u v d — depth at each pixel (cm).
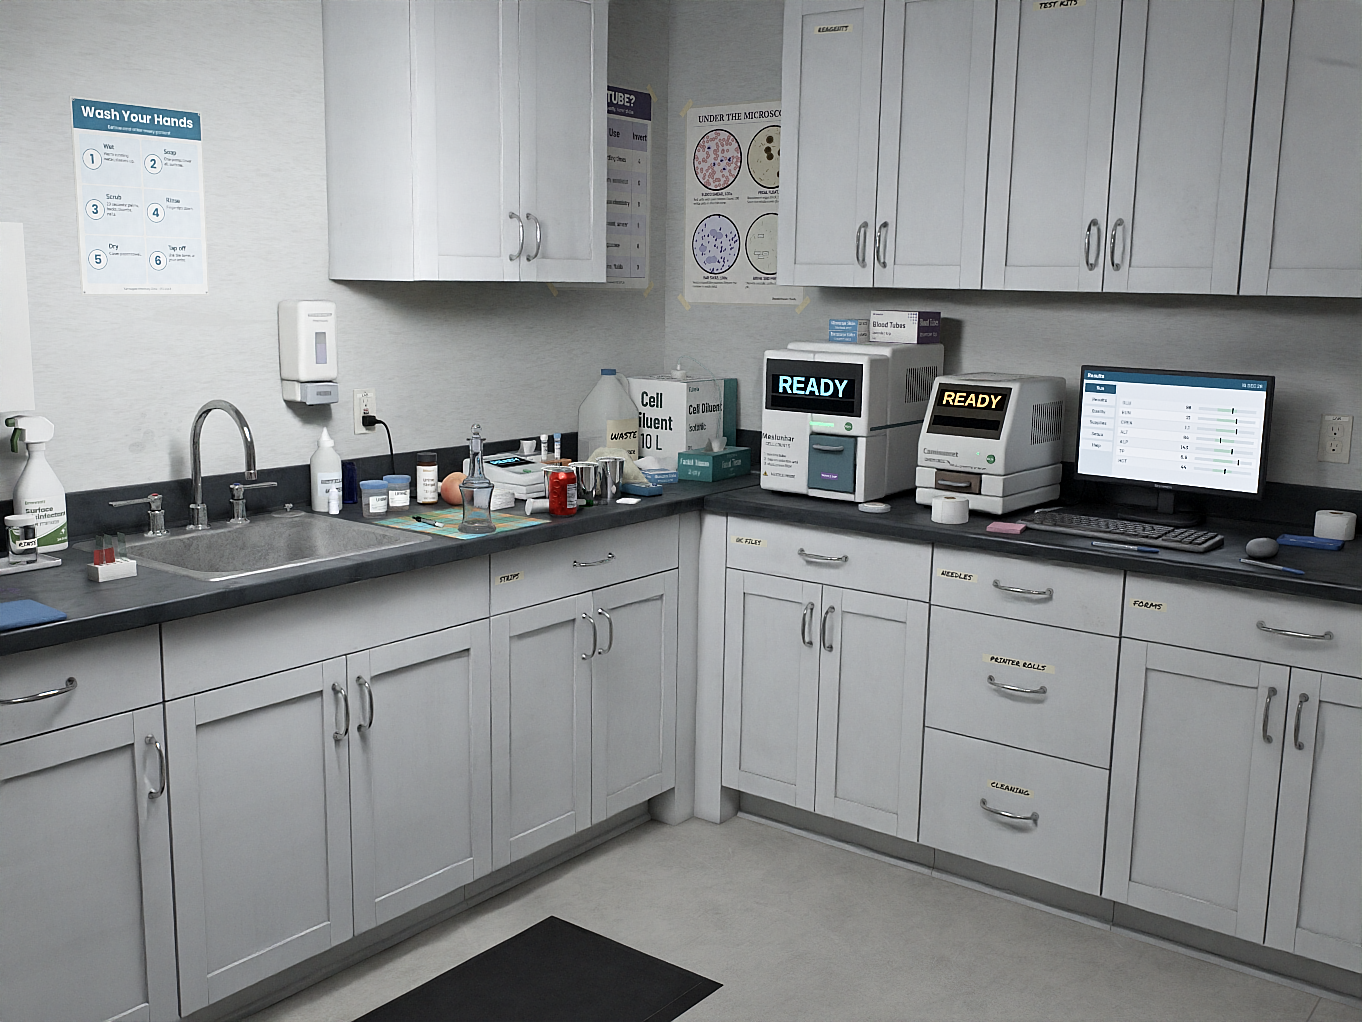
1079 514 334.0
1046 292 355.2
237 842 253.9
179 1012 247.9
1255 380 309.6
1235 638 277.8
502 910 316.4
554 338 393.4
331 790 269.5
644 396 404.2
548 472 324.7
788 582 344.1
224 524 299.9
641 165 415.2
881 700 332.6
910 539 321.1
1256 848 280.5
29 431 264.3
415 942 300.6
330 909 273.0
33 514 265.3
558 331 394.4
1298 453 322.3
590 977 284.8
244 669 249.7
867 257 349.5
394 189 309.0
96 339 282.2
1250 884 282.2
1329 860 272.7
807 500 347.9
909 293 379.6
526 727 314.9
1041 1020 273.3
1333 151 280.8
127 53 280.3
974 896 327.9
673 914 315.9
